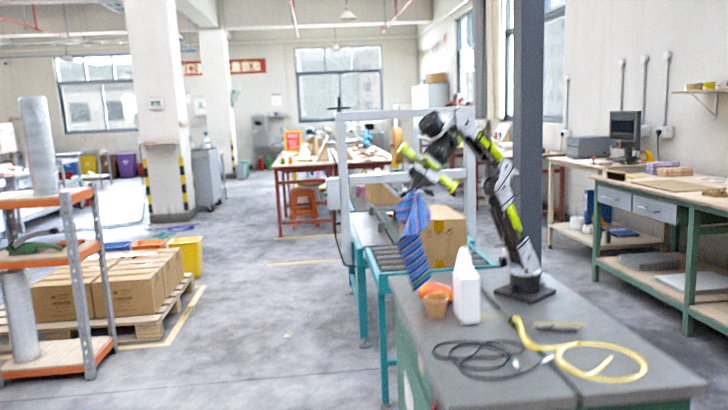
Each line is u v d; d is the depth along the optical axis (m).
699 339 2.985
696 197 2.902
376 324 3.403
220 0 11.106
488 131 8.325
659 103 4.184
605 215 4.822
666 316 3.316
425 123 1.415
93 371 2.846
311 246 5.466
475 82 8.186
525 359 1.292
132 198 9.470
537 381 1.188
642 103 4.365
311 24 11.352
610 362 1.258
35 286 3.297
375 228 3.383
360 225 3.492
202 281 4.472
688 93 3.557
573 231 4.604
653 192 3.177
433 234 2.380
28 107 2.636
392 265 2.600
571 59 5.545
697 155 3.804
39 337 3.458
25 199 2.663
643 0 4.305
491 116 7.582
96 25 10.972
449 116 1.477
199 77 13.019
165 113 6.815
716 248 3.678
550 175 4.839
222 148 11.548
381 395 2.557
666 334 3.066
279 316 3.616
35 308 3.307
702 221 3.042
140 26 6.613
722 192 2.861
